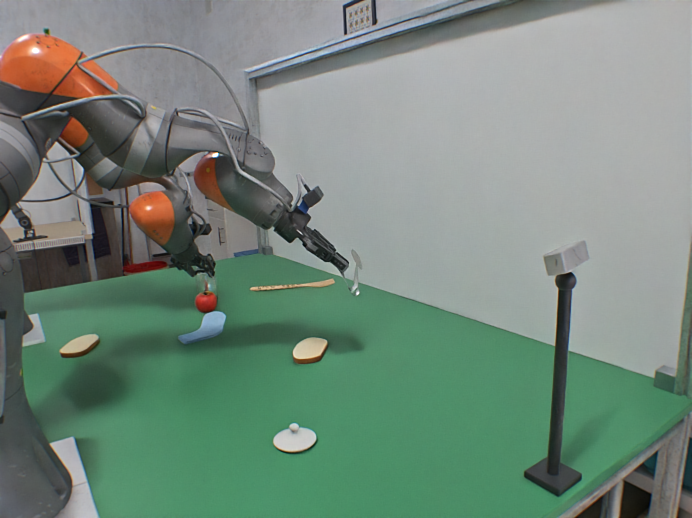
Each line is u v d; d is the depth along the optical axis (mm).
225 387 1081
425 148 1468
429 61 1398
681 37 882
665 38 904
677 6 877
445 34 1334
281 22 3569
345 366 1160
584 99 1054
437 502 704
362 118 1686
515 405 954
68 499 714
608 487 790
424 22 1335
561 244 1158
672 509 992
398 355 1207
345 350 1251
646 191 981
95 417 972
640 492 1633
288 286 1814
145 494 744
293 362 1194
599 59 1013
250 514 696
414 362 1165
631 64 963
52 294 1873
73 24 4515
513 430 872
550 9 1080
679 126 912
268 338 1351
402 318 1459
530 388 1016
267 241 2428
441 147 1416
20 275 652
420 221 1537
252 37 3989
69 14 4483
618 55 980
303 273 2025
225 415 966
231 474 786
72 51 850
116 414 981
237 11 4147
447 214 1440
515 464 779
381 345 1272
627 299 1049
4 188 719
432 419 921
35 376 1165
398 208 1611
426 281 1559
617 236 1045
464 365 1136
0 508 619
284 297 1714
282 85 2085
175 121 962
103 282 2020
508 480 742
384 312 1518
